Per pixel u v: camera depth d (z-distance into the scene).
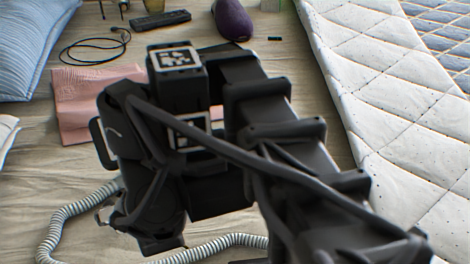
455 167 0.962
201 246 0.800
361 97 1.127
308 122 0.271
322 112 1.135
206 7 1.532
